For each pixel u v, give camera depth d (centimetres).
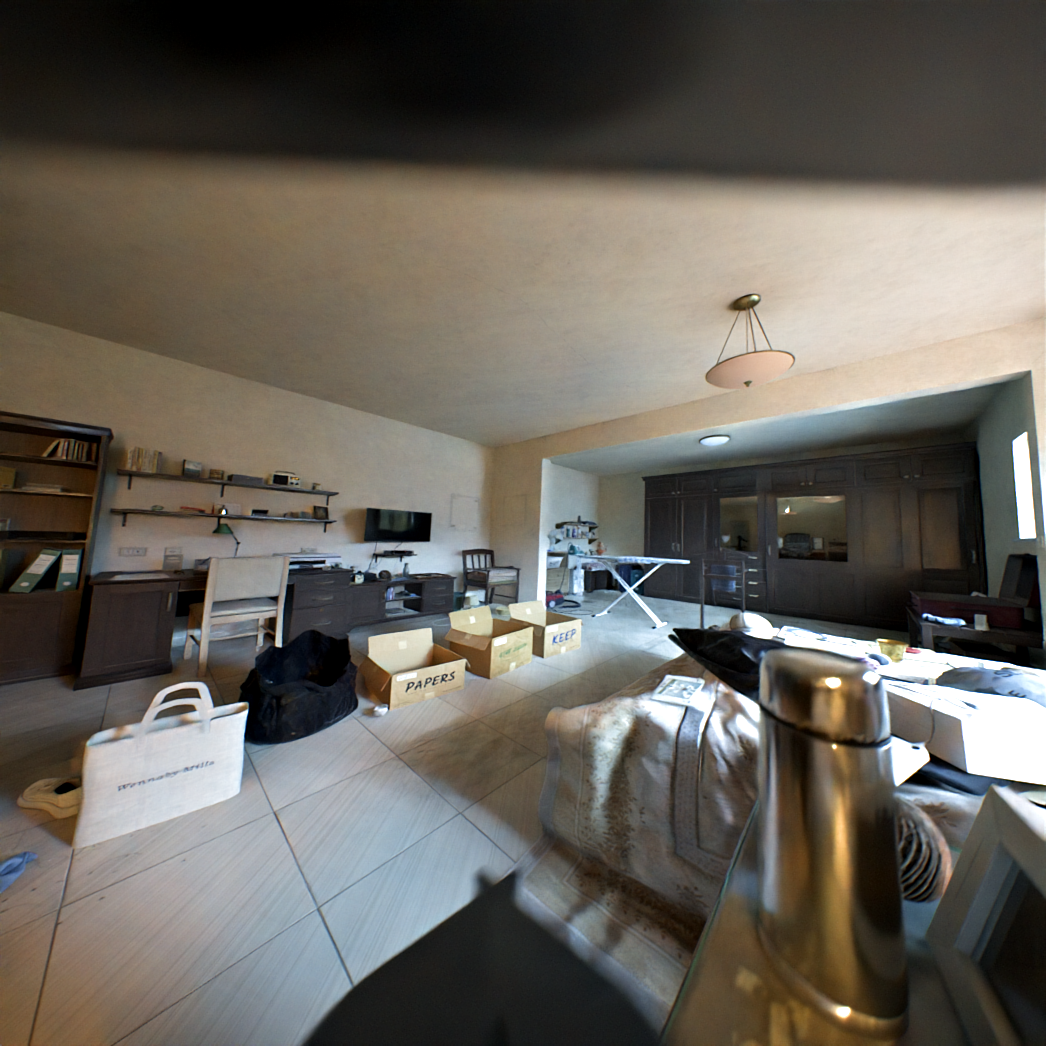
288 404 319.3
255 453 300.7
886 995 18.7
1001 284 171.2
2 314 212.7
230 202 138.6
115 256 167.4
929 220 138.8
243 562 222.9
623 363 255.9
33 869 88.4
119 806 99.0
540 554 428.0
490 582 403.9
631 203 134.9
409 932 76.4
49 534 220.3
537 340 229.2
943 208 133.8
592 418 372.2
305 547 325.8
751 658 112.1
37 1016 61.9
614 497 675.1
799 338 219.8
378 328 220.3
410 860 93.4
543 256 161.2
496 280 176.9
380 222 145.8
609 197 132.8
